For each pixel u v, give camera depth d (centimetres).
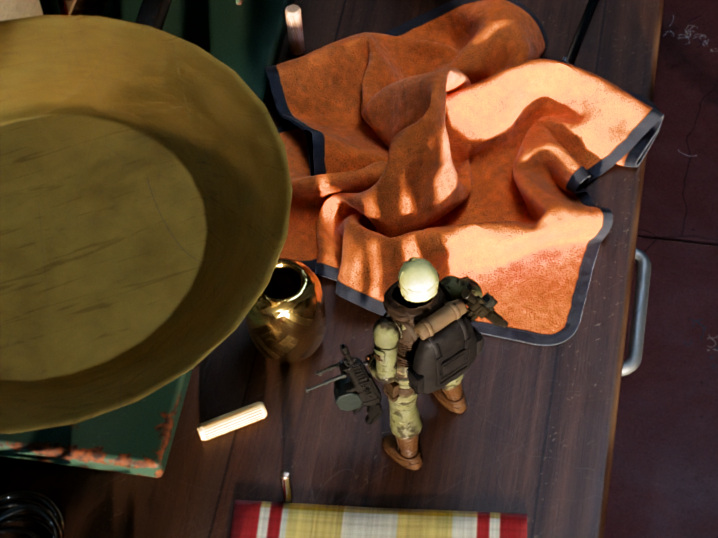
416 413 93.2
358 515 94.3
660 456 197.1
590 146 107.0
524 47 109.1
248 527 94.1
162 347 84.4
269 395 99.1
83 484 96.4
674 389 202.0
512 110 107.3
